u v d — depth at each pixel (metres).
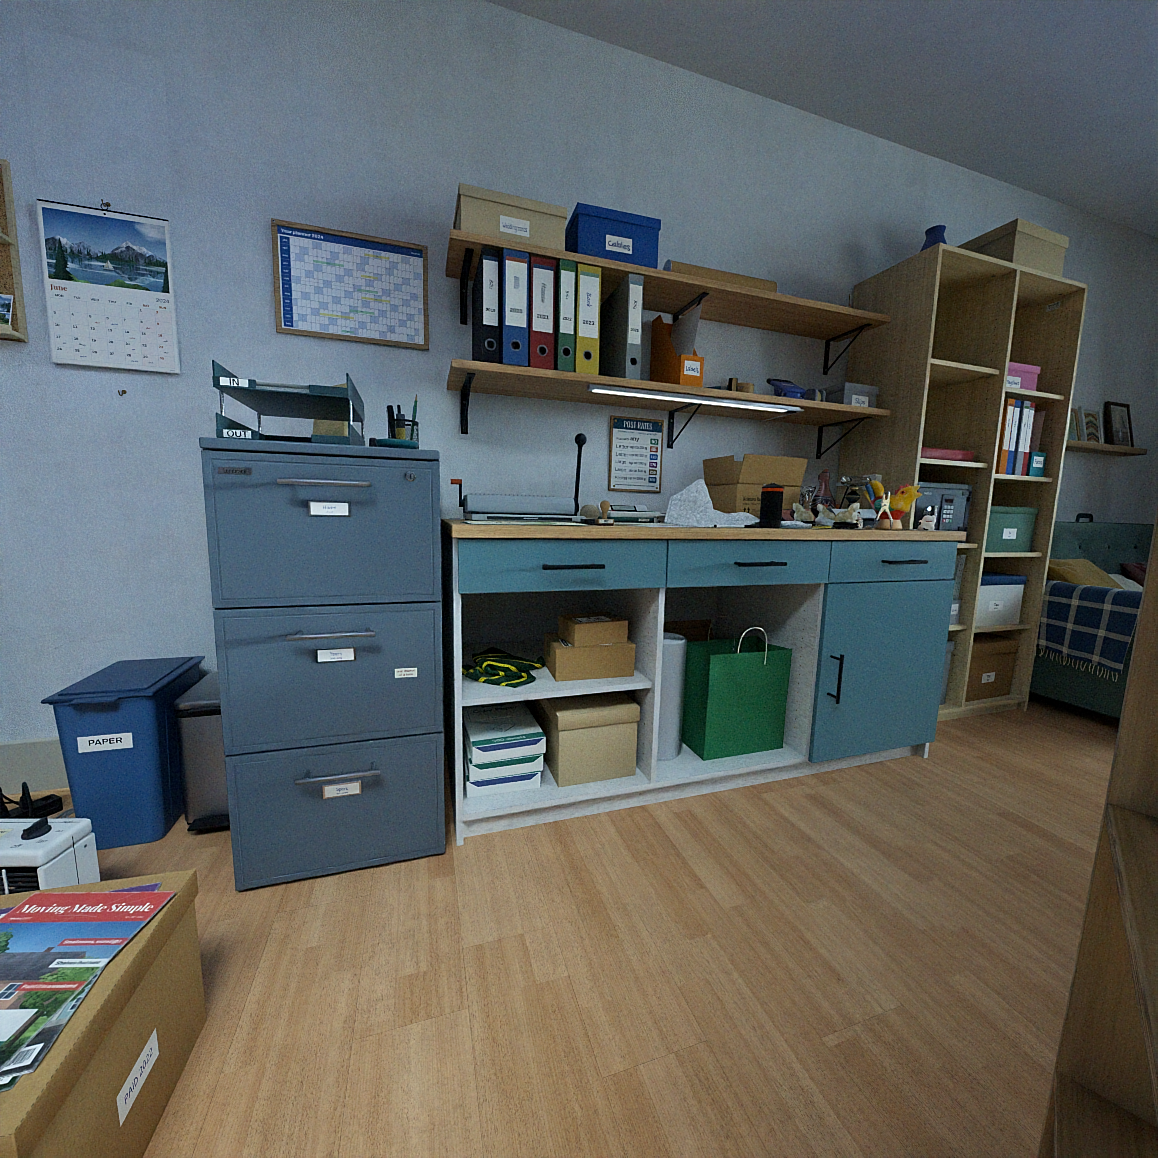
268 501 1.034
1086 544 2.608
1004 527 2.176
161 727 1.281
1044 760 1.844
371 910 1.090
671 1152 0.685
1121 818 0.560
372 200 1.557
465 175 1.631
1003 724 2.165
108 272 1.362
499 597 1.829
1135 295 2.784
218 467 0.997
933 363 1.891
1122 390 2.858
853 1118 0.728
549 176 1.714
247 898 1.112
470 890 1.155
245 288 1.484
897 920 1.094
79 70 1.303
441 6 1.545
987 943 1.038
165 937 0.721
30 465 1.382
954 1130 0.715
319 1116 0.715
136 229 1.369
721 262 1.959
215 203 1.434
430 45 1.550
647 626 1.474
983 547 2.084
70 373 1.383
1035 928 1.078
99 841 1.244
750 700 1.643
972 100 1.907
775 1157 0.681
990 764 1.806
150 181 1.381
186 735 1.300
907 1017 0.879
